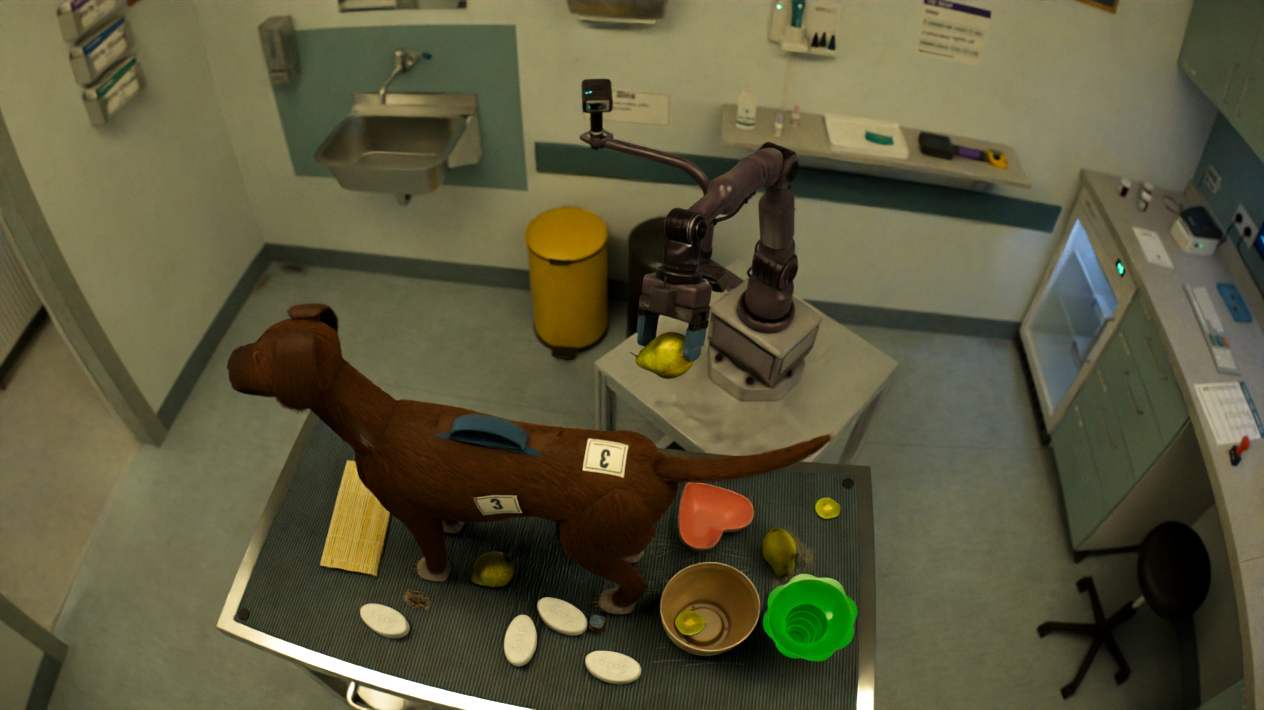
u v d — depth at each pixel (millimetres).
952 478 2221
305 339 832
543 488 898
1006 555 1963
